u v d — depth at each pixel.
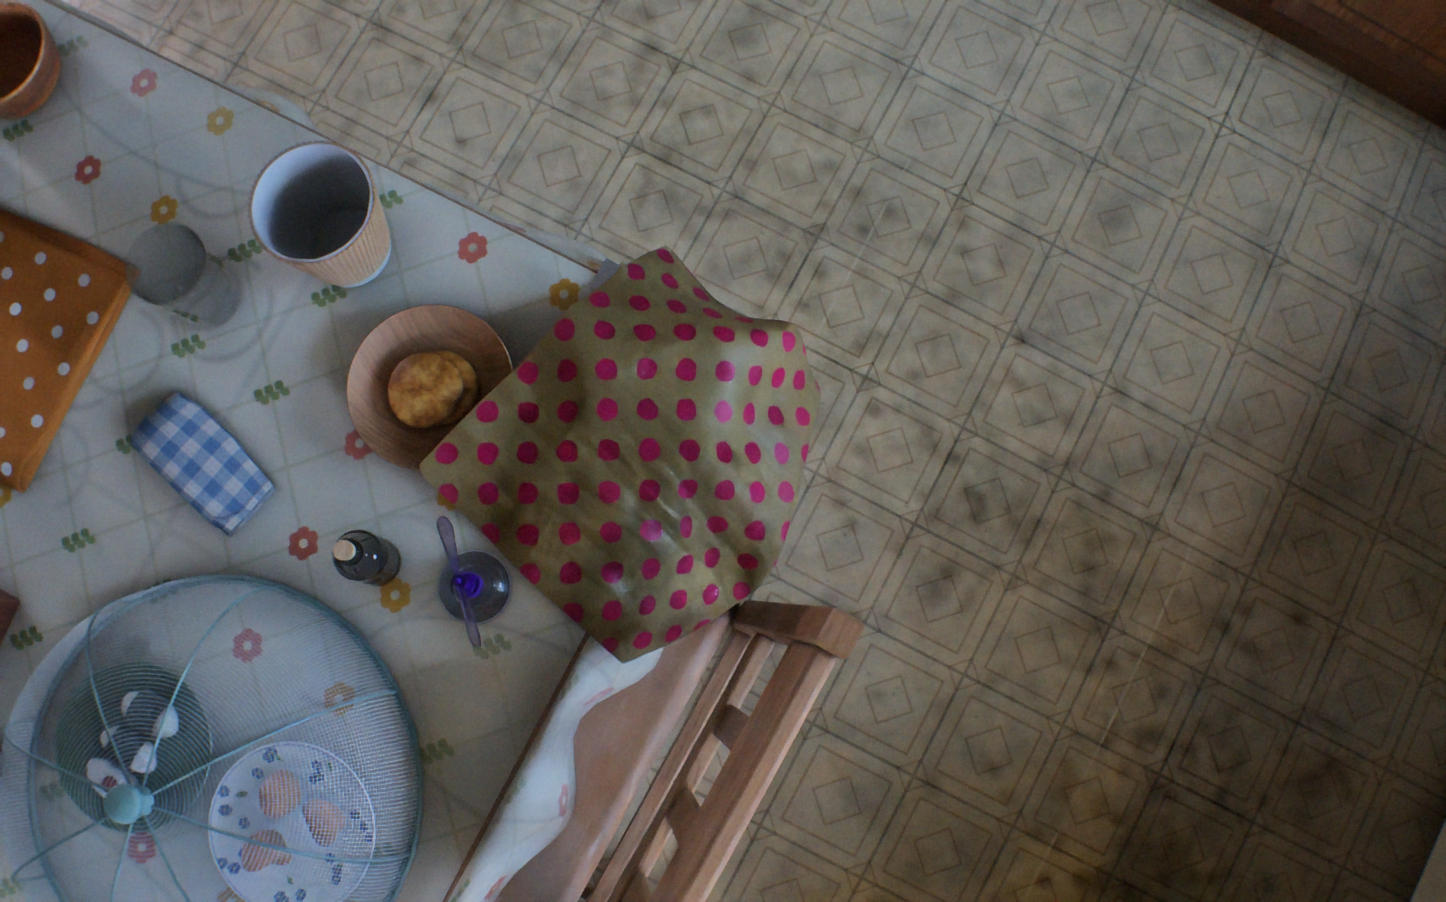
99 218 1.082
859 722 1.707
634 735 1.279
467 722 1.015
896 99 1.856
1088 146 1.849
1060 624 1.732
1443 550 1.756
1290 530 1.758
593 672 1.078
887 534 1.750
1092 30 1.881
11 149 1.092
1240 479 1.769
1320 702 1.718
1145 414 1.783
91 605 1.025
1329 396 1.792
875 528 1.751
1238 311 1.810
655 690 1.287
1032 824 1.687
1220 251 1.825
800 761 1.697
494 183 1.826
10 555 1.031
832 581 1.738
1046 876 1.675
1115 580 1.743
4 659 1.016
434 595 1.031
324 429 1.053
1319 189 1.845
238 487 1.028
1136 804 1.693
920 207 1.829
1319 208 1.840
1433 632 1.736
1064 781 1.697
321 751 0.990
